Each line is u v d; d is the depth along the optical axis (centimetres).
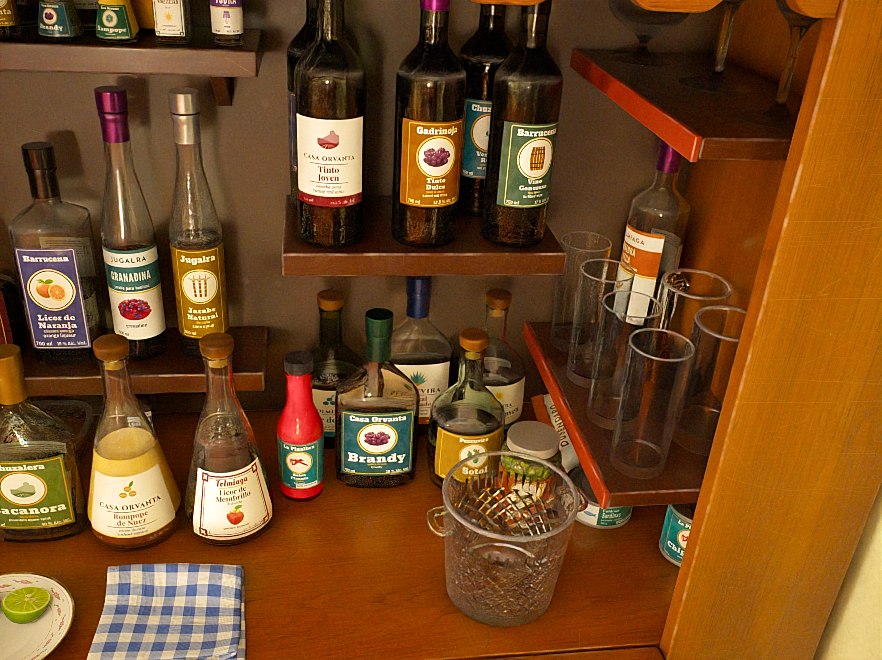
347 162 88.6
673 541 99.0
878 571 83.2
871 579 84.3
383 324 98.3
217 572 91.2
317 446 102.5
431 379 114.7
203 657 83.0
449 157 90.0
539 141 90.1
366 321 99.0
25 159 93.9
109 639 84.8
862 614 85.8
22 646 83.4
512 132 89.7
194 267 100.9
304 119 86.6
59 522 95.9
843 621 88.9
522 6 86.4
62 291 99.1
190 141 95.3
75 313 100.7
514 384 114.6
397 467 107.4
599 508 103.2
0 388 87.9
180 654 83.3
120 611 87.9
